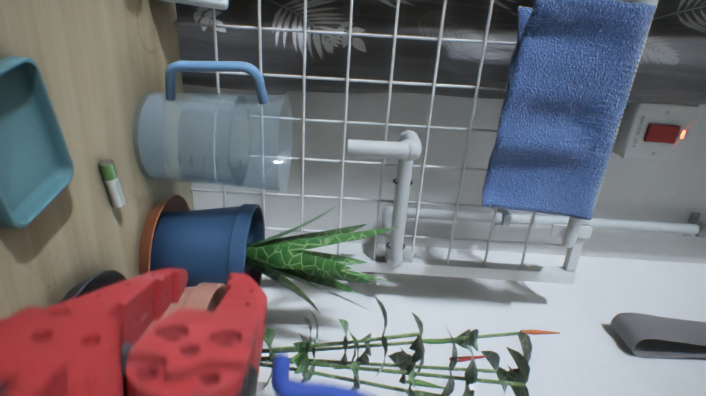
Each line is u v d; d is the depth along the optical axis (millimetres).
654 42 569
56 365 52
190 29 591
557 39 444
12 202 268
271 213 770
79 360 71
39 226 297
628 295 688
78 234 341
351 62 582
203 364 75
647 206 753
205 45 590
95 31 348
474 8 601
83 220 346
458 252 780
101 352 74
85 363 71
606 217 762
